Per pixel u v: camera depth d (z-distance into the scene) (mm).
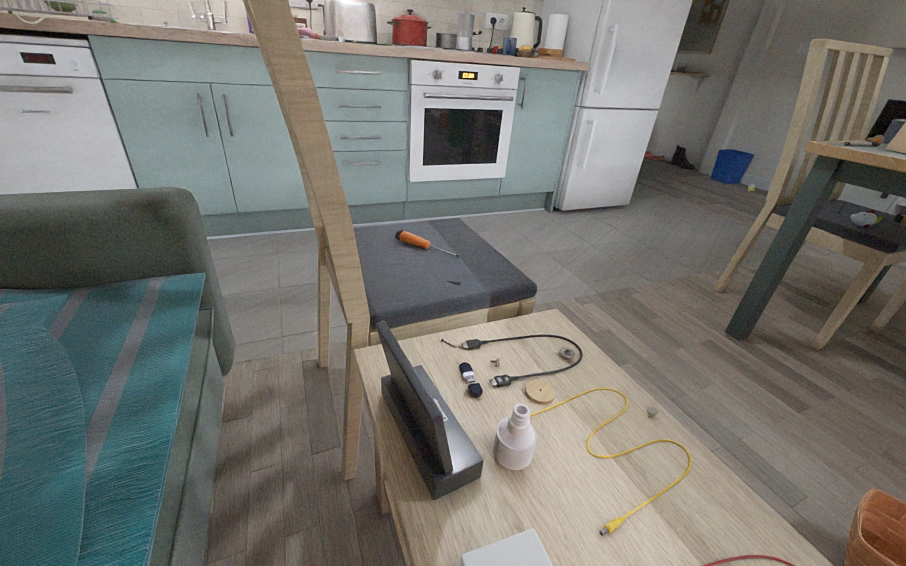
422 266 902
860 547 736
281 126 1771
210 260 897
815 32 3116
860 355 1480
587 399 632
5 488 410
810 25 3139
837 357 1459
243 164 1787
